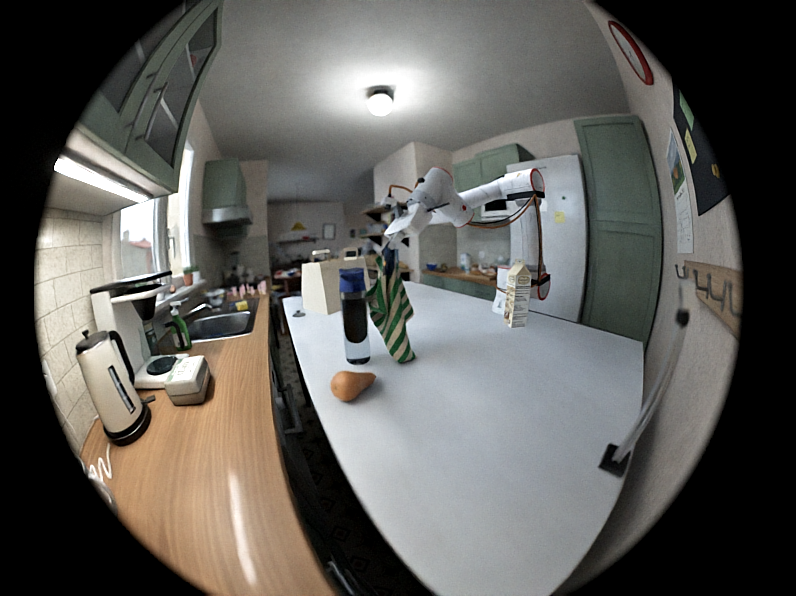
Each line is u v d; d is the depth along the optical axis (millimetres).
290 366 2158
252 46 503
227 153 1808
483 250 2467
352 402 431
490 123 1657
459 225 644
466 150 2356
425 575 85
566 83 696
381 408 412
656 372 369
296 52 691
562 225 1095
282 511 168
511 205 1412
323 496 786
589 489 124
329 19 468
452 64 892
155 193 339
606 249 898
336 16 453
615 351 450
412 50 788
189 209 1100
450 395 439
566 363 474
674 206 275
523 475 207
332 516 665
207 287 1554
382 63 926
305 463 807
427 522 167
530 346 609
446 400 424
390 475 252
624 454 124
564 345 573
